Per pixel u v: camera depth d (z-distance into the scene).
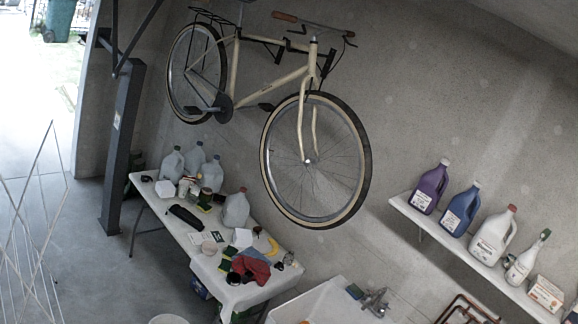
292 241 2.449
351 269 2.157
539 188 1.407
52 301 2.218
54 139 3.831
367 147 1.625
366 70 1.958
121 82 2.512
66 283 2.402
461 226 1.529
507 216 1.396
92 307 2.333
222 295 1.979
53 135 3.887
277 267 2.255
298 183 2.363
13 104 4.095
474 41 1.540
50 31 6.235
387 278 1.997
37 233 2.661
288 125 2.367
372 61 1.926
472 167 1.627
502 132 1.509
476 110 1.584
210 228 2.396
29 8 8.115
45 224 2.781
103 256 2.775
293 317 2.043
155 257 2.992
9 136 3.537
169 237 3.259
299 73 1.828
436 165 1.754
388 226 1.969
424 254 1.836
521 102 1.428
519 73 1.416
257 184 2.610
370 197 2.029
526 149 1.436
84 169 3.446
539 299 1.287
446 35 1.631
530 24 1.162
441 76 1.681
